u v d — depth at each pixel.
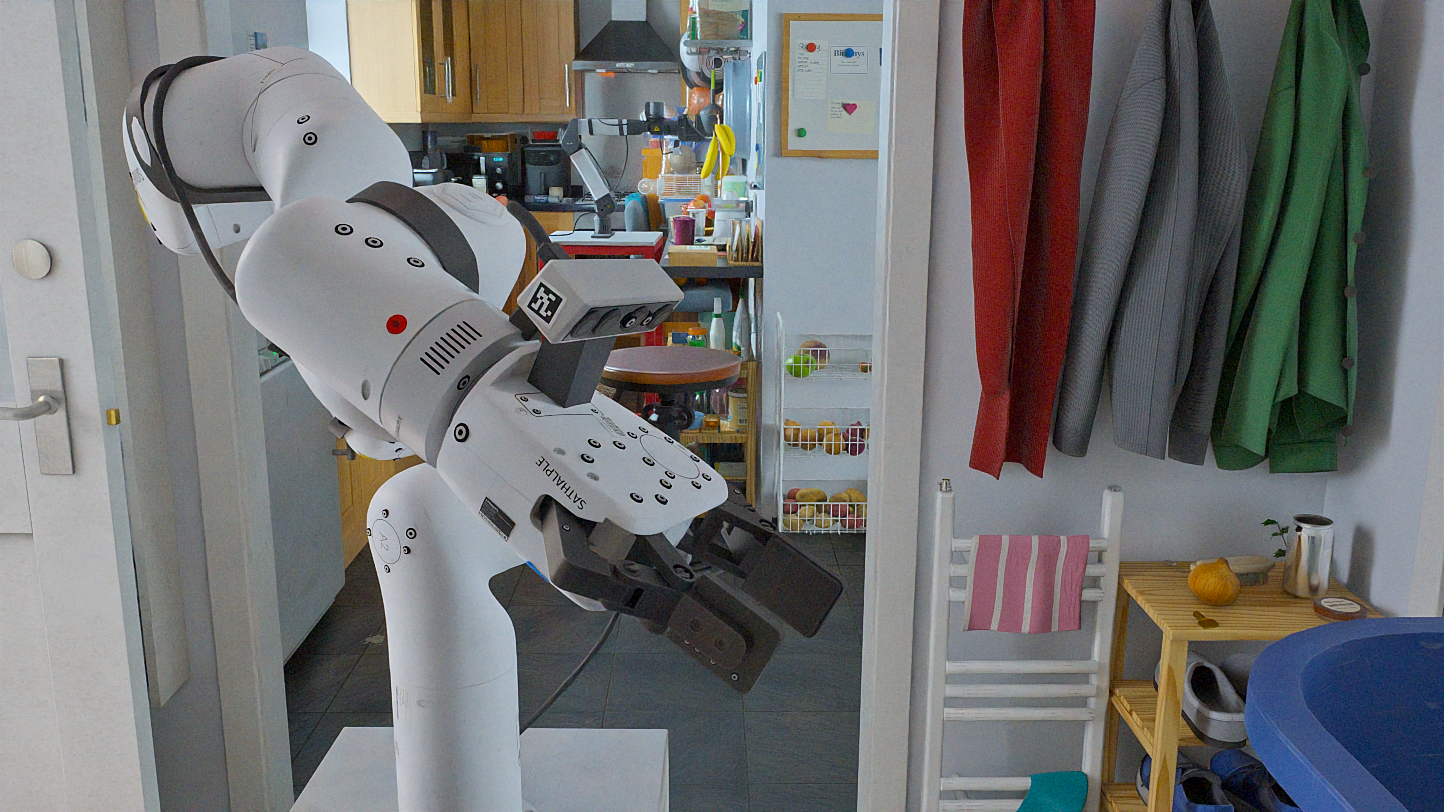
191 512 2.021
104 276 1.815
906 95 1.880
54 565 1.583
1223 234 1.812
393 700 0.934
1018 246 1.821
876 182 3.995
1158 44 1.768
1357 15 1.784
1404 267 1.821
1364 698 0.514
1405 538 1.817
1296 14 1.790
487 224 0.630
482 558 0.894
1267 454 1.988
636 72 7.361
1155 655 2.112
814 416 4.168
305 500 3.144
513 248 0.639
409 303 0.541
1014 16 1.782
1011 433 2.008
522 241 0.650
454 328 0.536
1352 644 0.511
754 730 2.846
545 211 6.978
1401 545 1.828
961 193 1.928
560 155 7.132
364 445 0.913
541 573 0.501
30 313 1.509
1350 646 0.510
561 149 7.138
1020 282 1.845
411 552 0.872
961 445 2.021
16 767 1.665
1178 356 1.865
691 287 5.438
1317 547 1.872
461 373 0.527
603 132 4.565
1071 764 2.155
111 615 1.597
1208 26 1.777
